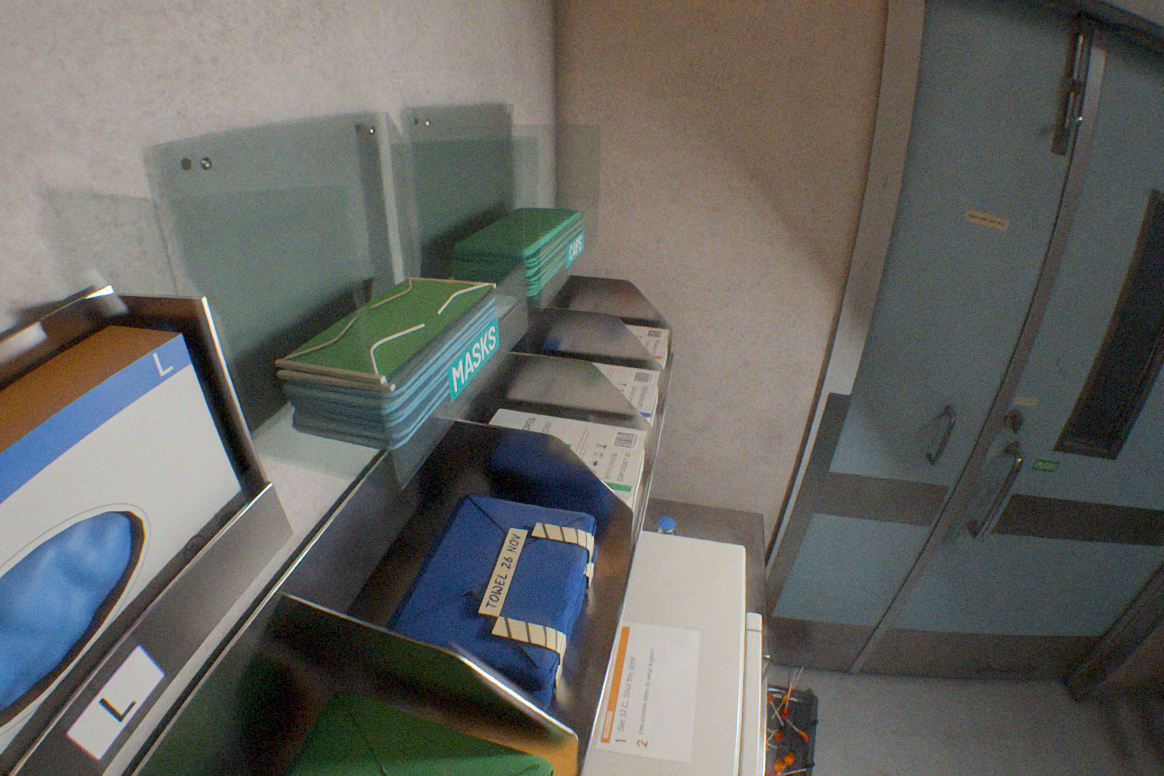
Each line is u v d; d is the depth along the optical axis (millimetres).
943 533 1272
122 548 169
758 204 910
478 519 550
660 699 522
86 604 149
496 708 366
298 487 395
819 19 712
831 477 1284
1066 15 608
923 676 1620
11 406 140
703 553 708
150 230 232
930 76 774
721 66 800
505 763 347
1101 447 1023
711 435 1192
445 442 601
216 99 253
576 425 721
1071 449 1043
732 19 752
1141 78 598
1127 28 542
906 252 962
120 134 198
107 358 173
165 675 174
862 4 677
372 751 342
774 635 1655
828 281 946
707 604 633
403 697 406
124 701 151
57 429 137
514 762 349
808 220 899
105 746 138
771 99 808
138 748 230
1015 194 827
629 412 724
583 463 565
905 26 665
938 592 1392
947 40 727
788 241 930
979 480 1170
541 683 402
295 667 381
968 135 805
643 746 475
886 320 1047
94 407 153
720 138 867
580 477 576
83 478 149
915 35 667
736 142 863
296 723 380
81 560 148
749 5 732
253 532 232
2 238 149
